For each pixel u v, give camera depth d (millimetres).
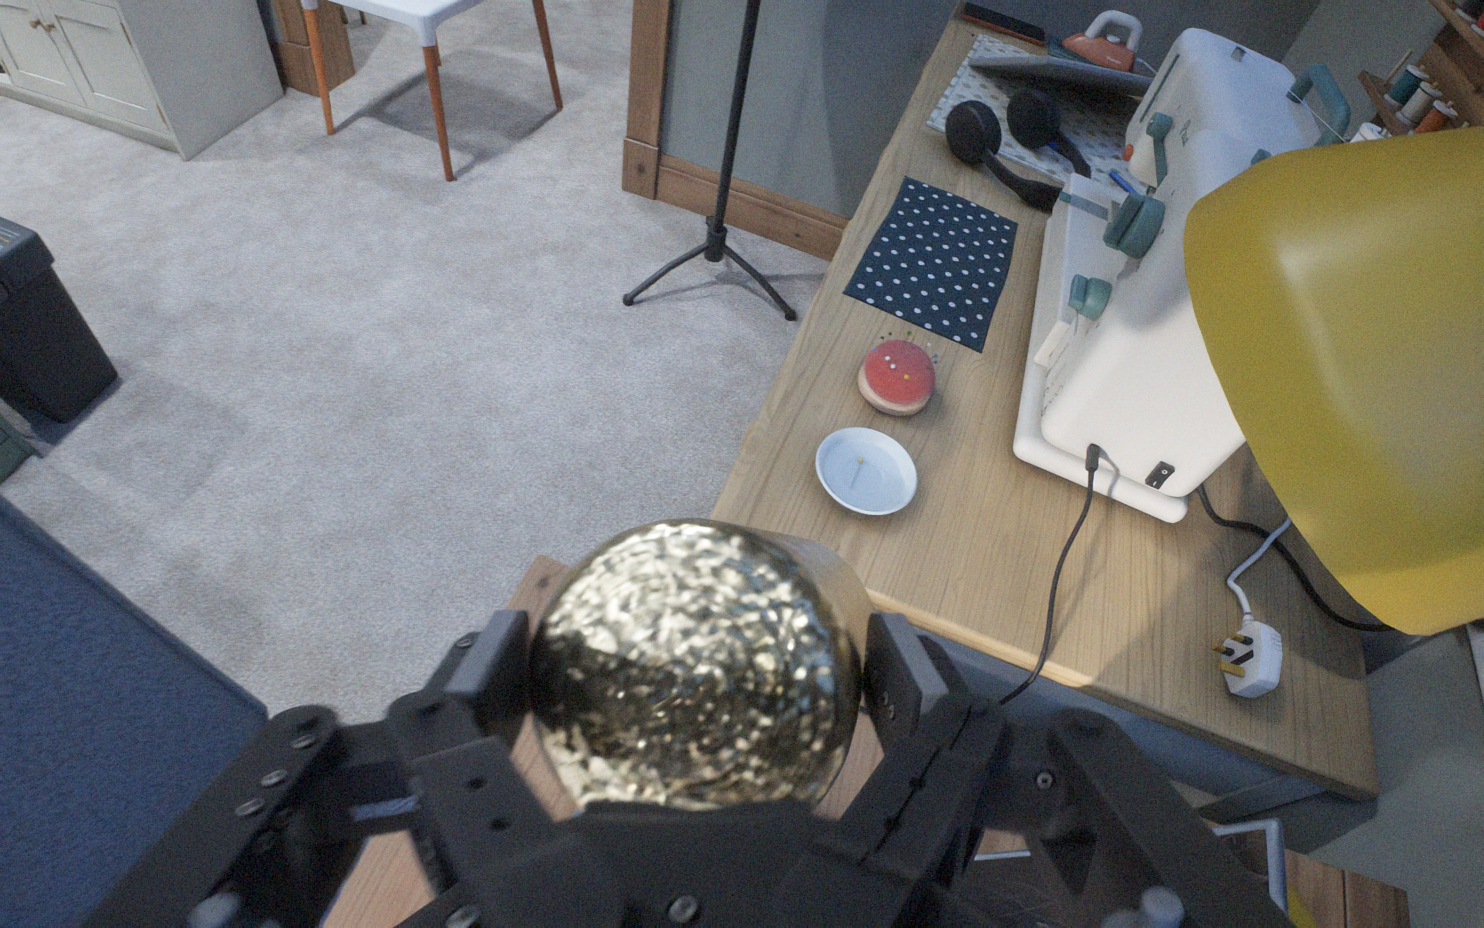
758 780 139
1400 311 118
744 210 1882
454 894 78
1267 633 517
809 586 141
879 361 618
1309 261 130
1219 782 629
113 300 1484
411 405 1458
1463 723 479
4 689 372
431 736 105
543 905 67
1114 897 91
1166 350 489
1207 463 549
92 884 455
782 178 1791
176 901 70
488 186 1880
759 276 1717
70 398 1278
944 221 818
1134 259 500
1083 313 544
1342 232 127
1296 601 603
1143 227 469
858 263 748
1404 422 119
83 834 444
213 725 570
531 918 65
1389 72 838
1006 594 558
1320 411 127
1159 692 531
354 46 2212
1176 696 531
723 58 1594
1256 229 140
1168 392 515
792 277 1856
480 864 75
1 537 360
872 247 766
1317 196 134
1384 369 120
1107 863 93
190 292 1531
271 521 1269
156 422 1336
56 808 423
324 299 1578
